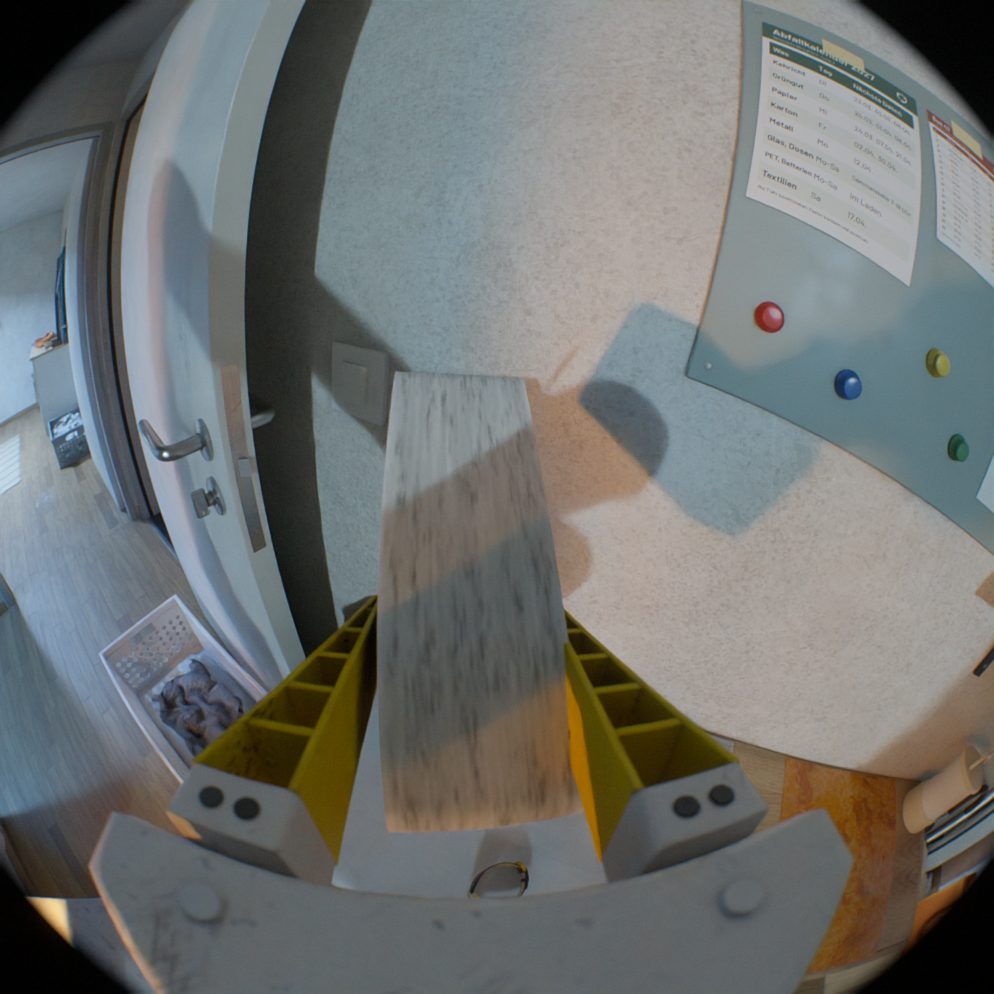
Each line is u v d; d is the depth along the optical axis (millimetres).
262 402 453
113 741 683
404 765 75
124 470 1424
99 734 669
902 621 243
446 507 113
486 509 114
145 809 563
